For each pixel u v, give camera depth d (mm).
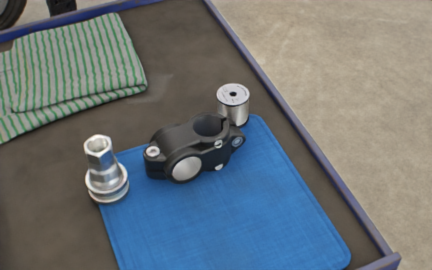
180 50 908
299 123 769
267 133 763
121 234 644
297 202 677
